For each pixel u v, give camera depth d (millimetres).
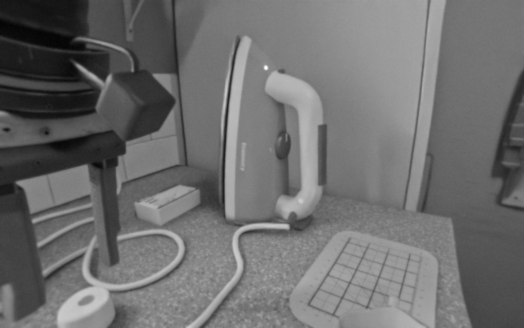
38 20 128
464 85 839
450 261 317
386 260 322
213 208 466
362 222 417
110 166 198
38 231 385
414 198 468
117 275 299
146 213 417
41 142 145
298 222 400
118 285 273
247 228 386
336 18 456
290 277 300
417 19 397
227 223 416
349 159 507
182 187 484
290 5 489
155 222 412
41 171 150
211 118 650
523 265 887
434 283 279
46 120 143
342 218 430
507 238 883
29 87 129
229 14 555
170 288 283
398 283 283
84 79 130
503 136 820
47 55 125
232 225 410
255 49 375
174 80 672
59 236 372
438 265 312
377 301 260
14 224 156
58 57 128
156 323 237
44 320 243
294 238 375
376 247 349
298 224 395
